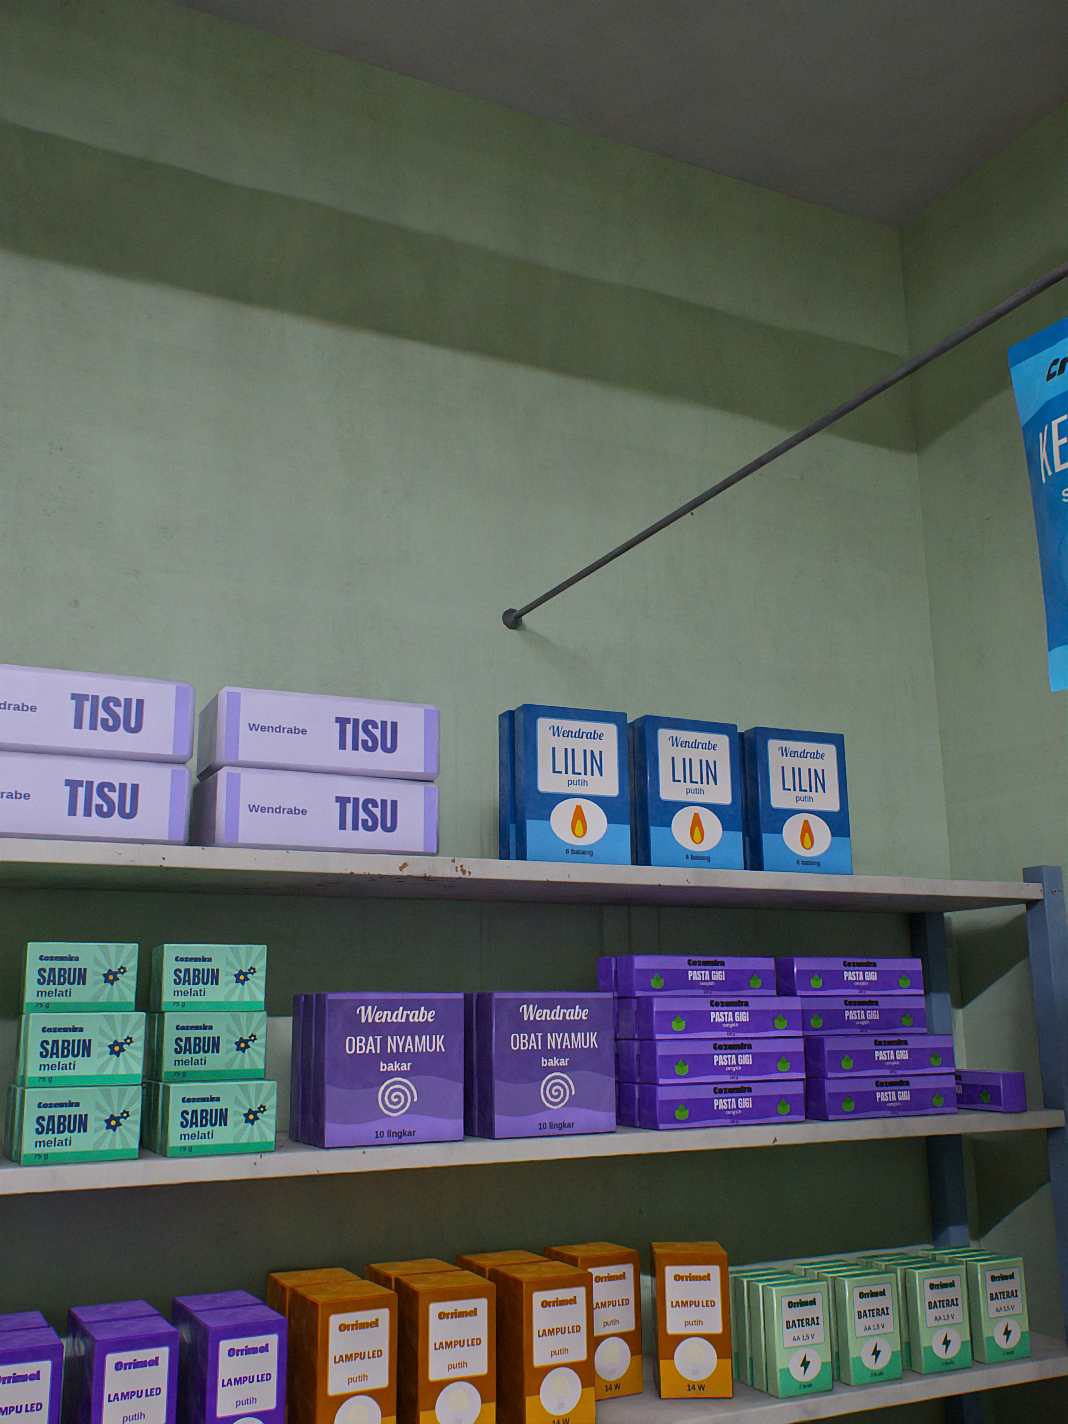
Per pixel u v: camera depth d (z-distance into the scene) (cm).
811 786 137.6
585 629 154.3
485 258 158.8
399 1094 112.0
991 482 170.8
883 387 95.0
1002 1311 134.8
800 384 177.1
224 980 111.0
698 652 160.8
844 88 162.4
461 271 156.9
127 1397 98.1
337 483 144.2
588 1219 139.5
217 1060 109.4
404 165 156.5
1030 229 168.5
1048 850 157.2
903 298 189.3
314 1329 105.8
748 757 137.2
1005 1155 159.0
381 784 116.9
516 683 148.9
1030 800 160.3
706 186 177.0
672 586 161.1
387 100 157.3
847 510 176.2
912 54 156.7
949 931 168.0
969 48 155.9
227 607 135.9
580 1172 140.2
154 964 113.9
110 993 106.9
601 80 160.4
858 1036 133.9
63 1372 115.2
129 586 131.9
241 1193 124.8
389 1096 111.6
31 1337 99.1
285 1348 103.8
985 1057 163.2
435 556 147.6
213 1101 105.1
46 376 132.5
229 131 147.2
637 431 163.6
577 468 158.5
